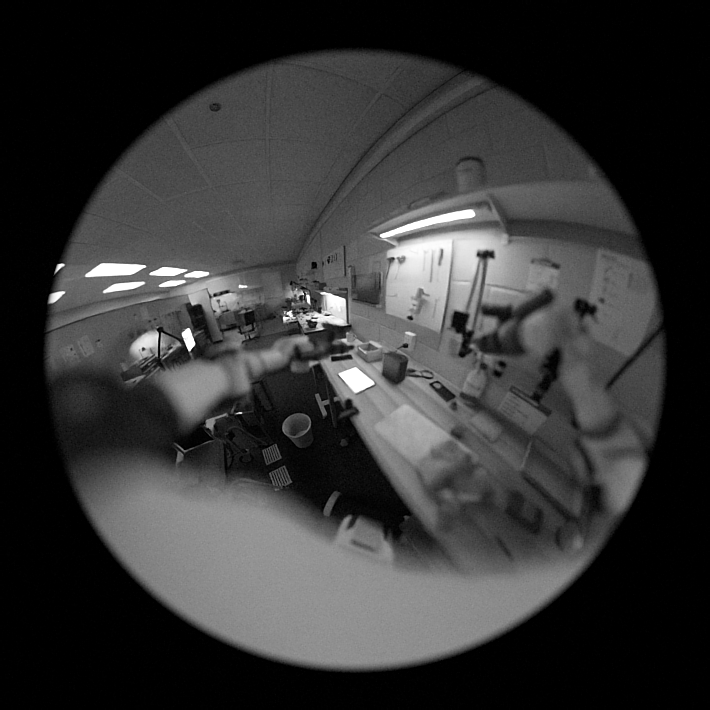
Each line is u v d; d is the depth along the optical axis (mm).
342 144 489
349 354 1049
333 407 1295
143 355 1242
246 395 268
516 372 398
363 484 964
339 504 693
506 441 378
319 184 1028
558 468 187
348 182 890
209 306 3351
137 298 1762
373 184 726
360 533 304
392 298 996
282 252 4005
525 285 303
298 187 1020
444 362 762
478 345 331
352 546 202
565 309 104
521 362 384
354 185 884
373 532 304
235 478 866
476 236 393
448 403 608
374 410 609
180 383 111
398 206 659
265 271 5439
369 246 1069
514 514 155
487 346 307
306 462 1125
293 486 917
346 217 1221
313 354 467
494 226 309
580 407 78
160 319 1725
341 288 1717
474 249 427
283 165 625
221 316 5279
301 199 1292
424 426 513
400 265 827
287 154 507
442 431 481
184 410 104
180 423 93
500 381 480
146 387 64
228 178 532
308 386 2096
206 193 566
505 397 460
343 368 906
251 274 5195
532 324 141
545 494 149
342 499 730
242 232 1812
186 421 105
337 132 364
